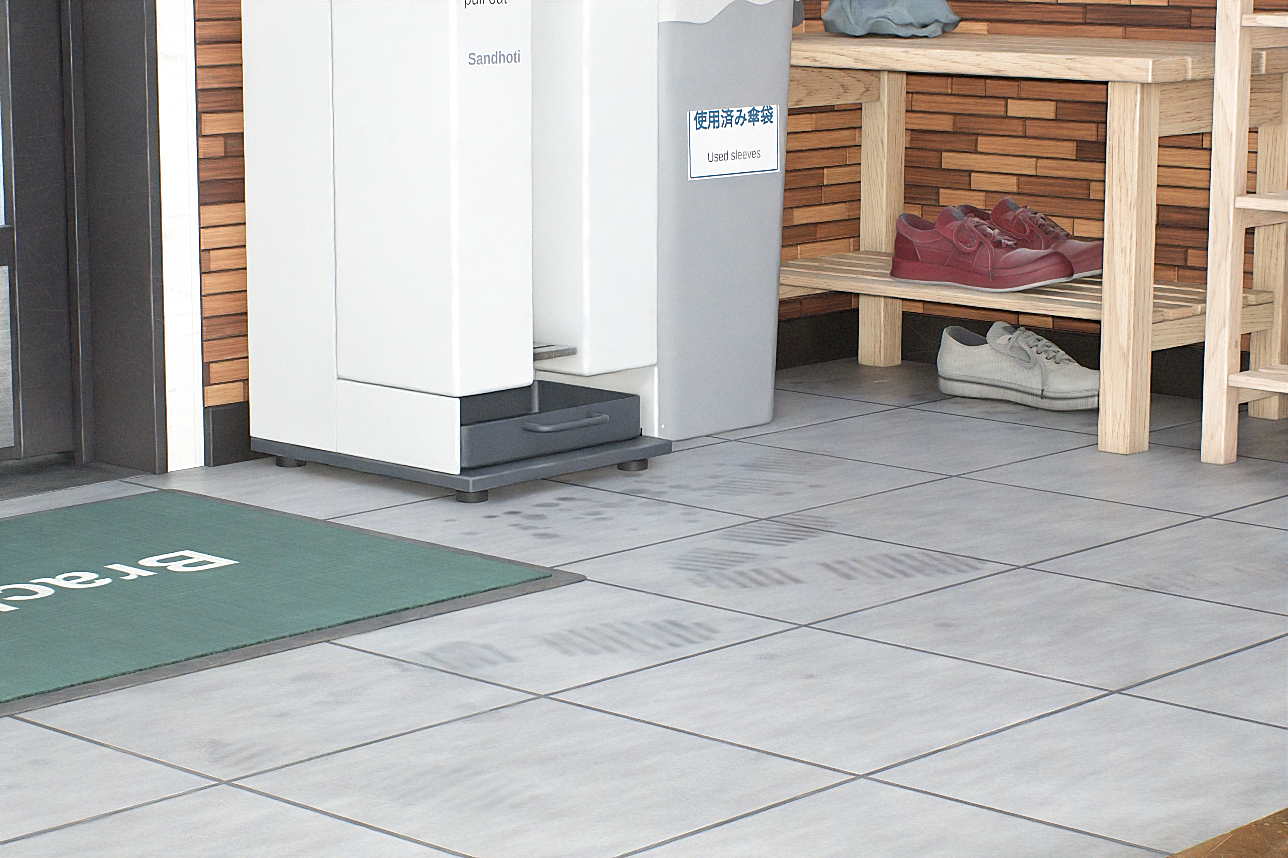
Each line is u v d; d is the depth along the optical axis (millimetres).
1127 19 3552
